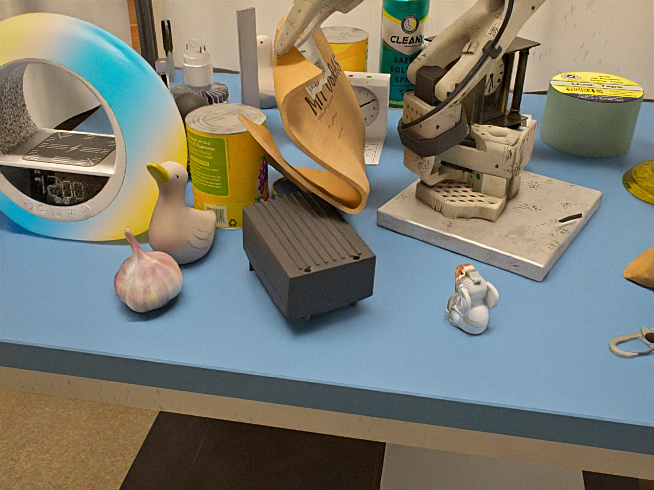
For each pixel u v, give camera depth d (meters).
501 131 0.678
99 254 0.651
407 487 0.752
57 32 0.590
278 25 0.574
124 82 0.595
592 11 0.970
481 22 0.634
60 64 0.594
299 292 0.531
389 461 0.781
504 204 0.687
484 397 0.499
